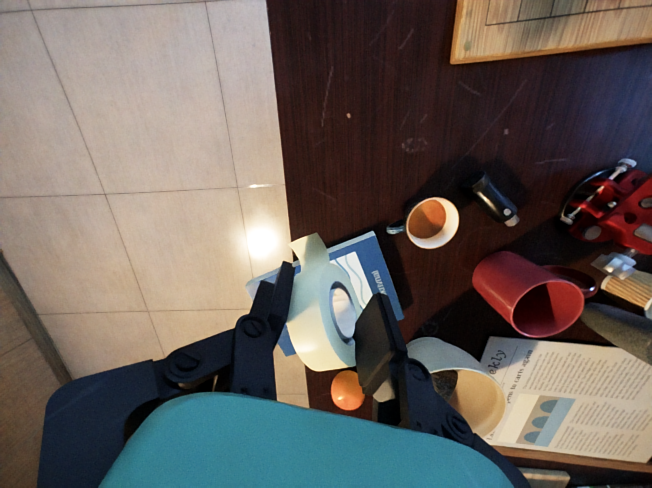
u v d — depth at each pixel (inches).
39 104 39.32
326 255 5.64
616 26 10.67
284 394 60.12
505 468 3.49
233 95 37.85
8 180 43.73
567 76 11.86
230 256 47.47
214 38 35.43
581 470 21.89
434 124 12.71
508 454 20.94
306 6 11.21
